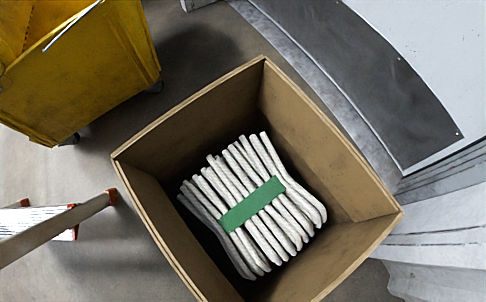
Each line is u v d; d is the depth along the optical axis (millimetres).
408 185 541
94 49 381
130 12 368
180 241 307
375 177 283
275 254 379
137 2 382
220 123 427
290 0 613
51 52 312
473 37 234
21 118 376
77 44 341
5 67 263
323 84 700
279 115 401
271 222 395
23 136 654
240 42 759
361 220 361
